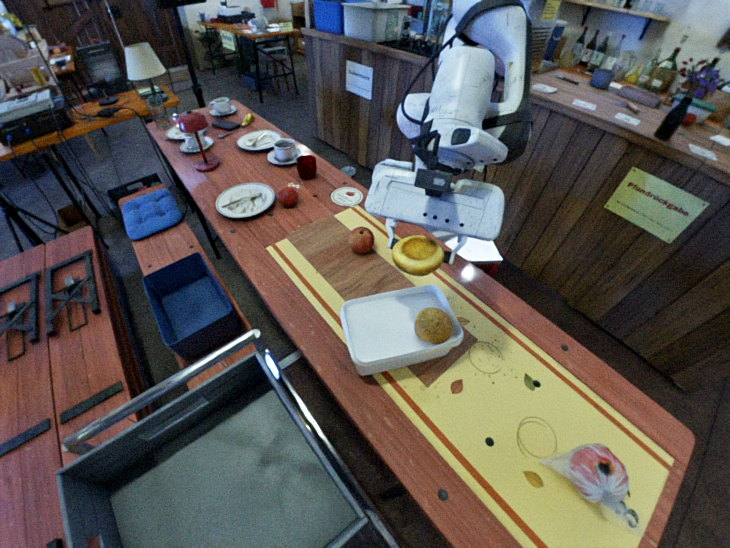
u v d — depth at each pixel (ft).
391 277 2.451
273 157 3.696
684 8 6.161
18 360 3.238
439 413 1.744
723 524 2.998
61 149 9.580
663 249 3.654
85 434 1.438
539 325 2.155
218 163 3.640
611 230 4.122
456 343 1.787
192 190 3.285
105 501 1.345
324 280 2.427
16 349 3.334
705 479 3.332
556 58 8.671
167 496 1.422
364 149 7.957
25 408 2.870
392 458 1.583
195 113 3.123
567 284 5.090
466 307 2.262
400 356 1.713
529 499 1.432
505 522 1.368
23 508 2.266
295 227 2.862
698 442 3.646
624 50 6.872
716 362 3.599
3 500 2.285
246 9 14.338
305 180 3.420
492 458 1.573
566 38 8.315
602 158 3.808
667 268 3.705
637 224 3.793
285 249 2.660
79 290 3.928
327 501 1.443
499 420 1.711
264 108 11.574
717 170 2.839
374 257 2.600
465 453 1.594
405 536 3.133
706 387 4.181
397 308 1.979
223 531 1.337
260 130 4.194
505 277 5.765
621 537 1.286
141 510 1.369
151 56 4.739
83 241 4.714
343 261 2.564
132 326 4.913
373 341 1.816
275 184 3.361
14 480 2.404
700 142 3.275
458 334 1.847
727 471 3.372
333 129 8.661
